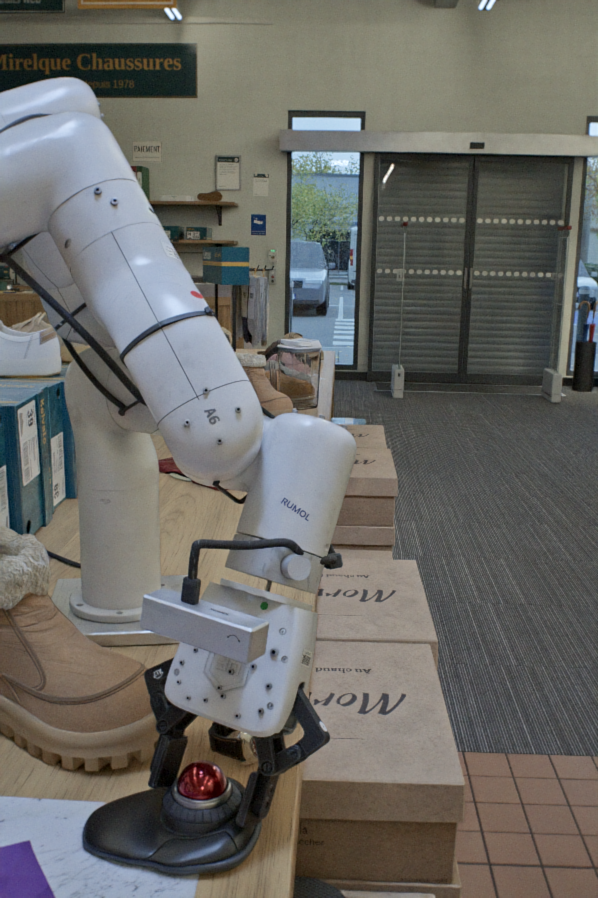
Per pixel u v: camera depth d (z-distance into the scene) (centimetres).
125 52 818.9
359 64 811.9
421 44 805.2
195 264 861.5
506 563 359.7
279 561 64.6
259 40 811.2
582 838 188.3
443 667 267.1
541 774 211.8
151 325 62.0
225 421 61.0
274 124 827.8
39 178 66.9
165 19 807.2
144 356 61.5
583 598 323.6
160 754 65.9
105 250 66.7
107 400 94.1
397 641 117.0
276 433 67.5
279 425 67.6
